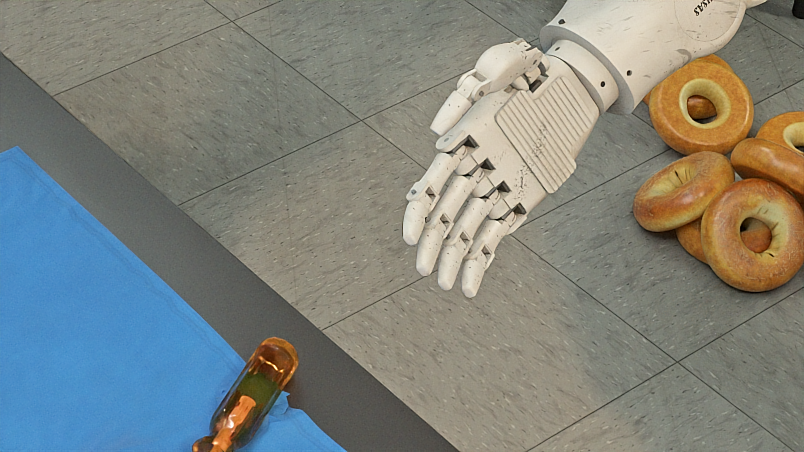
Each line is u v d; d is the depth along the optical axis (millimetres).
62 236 1446
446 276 1271
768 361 2470
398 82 2899
